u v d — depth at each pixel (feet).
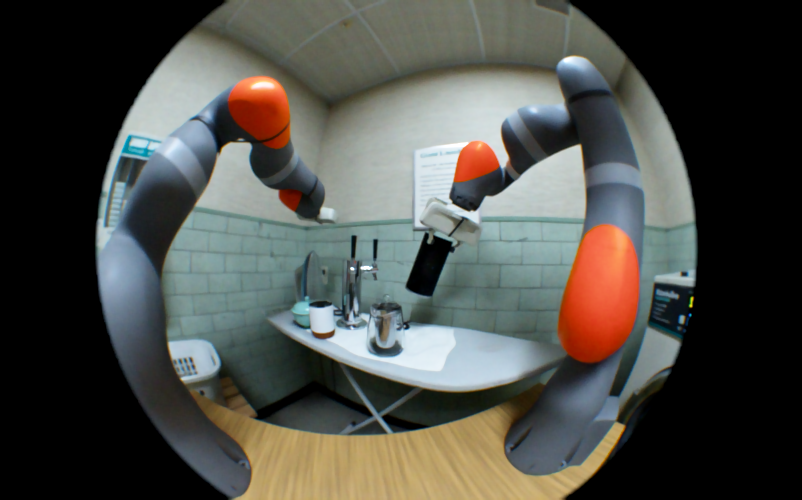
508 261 2.314
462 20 1.353
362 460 0.669
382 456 0.727
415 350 1.585
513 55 1.860
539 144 0.875
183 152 0.339
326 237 3.696
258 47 1.410
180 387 0.213
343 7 1.095
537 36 1.004
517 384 2.015
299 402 3.081
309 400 3.261
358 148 3.545
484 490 0.282
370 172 3.363
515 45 1.552
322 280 2.521
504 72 2.247
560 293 1.928
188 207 0.485
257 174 1.194
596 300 0.432
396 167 3.140
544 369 0.988
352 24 1.595
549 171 2.059
